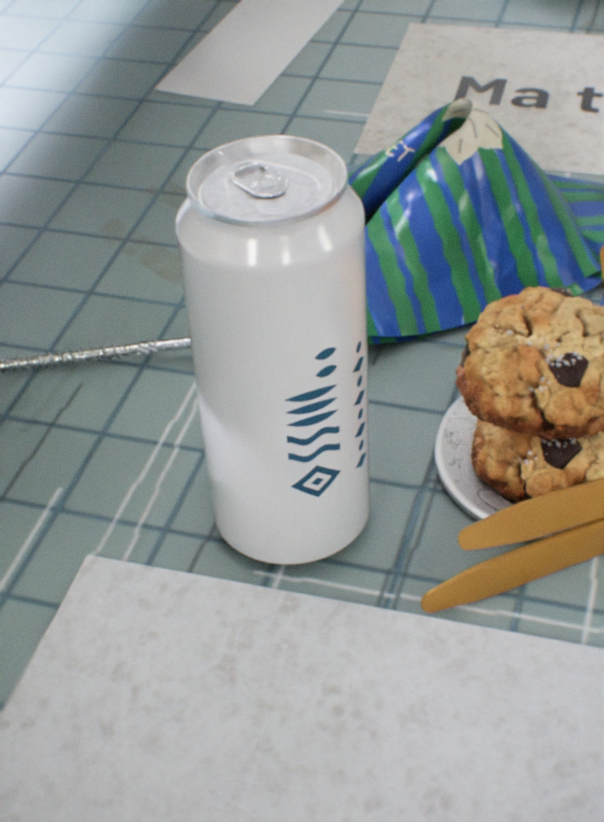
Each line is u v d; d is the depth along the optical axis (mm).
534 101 817
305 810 454
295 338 458
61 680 502
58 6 960
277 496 508
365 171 683
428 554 543
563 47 868
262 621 518
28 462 598
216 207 447
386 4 933
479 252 651
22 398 632
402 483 574
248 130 811
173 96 849
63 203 759
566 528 541
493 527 515
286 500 509
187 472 587
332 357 471
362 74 857
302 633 512
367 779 462
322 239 442
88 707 491
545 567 528
